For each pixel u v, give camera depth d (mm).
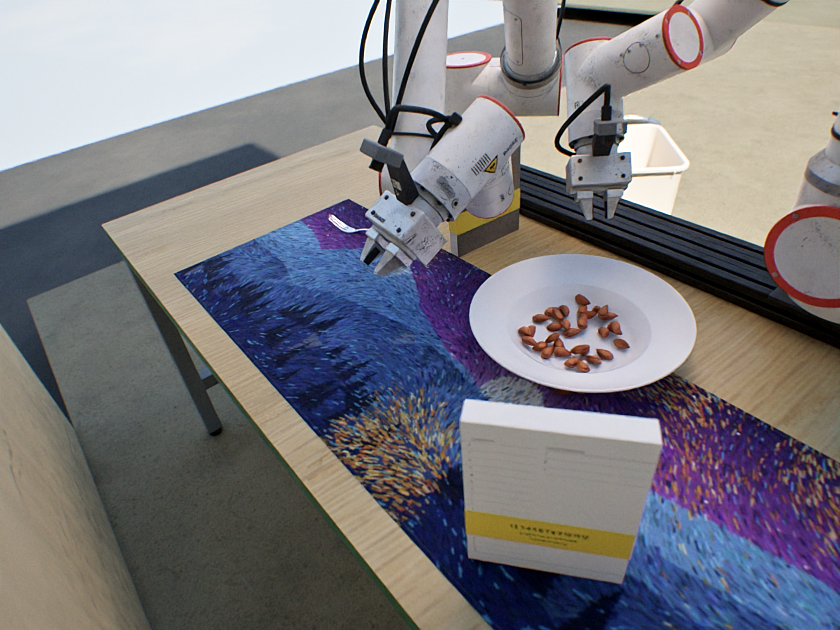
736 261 849
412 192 650
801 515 557
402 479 639
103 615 932
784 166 2737
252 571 1323
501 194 755
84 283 2470
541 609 511
